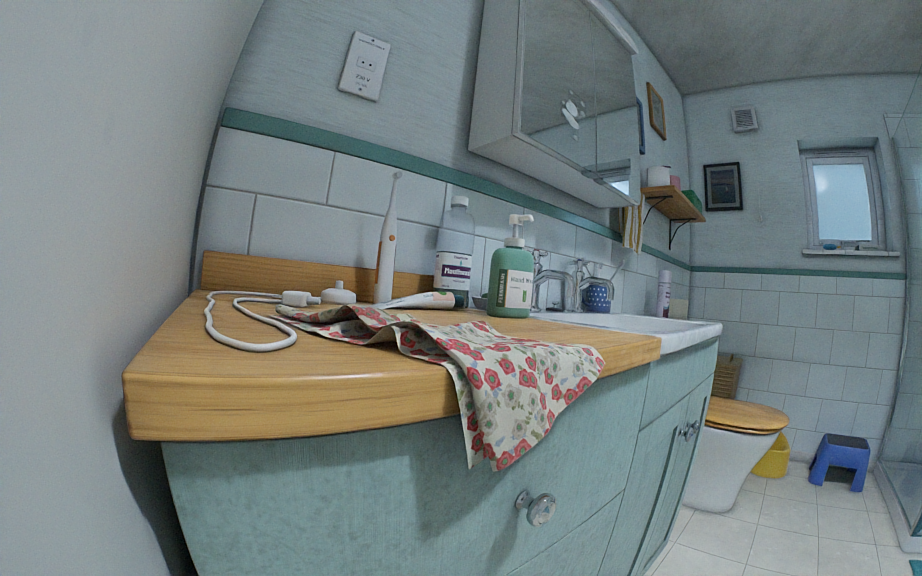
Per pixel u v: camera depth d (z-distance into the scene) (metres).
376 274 0.564
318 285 0.546
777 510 0.903
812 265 1.388
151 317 0.180
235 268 0.454
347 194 0.589
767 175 1.615
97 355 0.079
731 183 1.799
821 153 1.405
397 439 0.181
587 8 0.859
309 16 0.507
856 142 1.154
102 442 0.071
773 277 1.573
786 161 1.509
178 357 0.118
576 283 0.962
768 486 1.110
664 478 0.571
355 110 0.596
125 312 0.119
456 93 0.750
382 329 0.214
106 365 0.088
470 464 0.185
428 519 0.195
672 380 0.505
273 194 0.502
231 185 0.454
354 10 0.565
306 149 0.532
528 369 0.221
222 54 0.265
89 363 0.071
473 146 0.749
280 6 0.465
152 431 0.089
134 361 0.096
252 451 0.128
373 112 0.621
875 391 0.968
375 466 0.171
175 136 0.179
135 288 0.137
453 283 0.651
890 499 0.539
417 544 0.189
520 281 0.555
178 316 0.203
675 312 1.466
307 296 0.396
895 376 0.876
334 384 0.144
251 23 0.412
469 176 0.765
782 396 1.436
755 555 0.691
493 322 0.463
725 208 1.826
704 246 1.947
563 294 1.020
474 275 0.790
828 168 1.396
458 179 0.745
